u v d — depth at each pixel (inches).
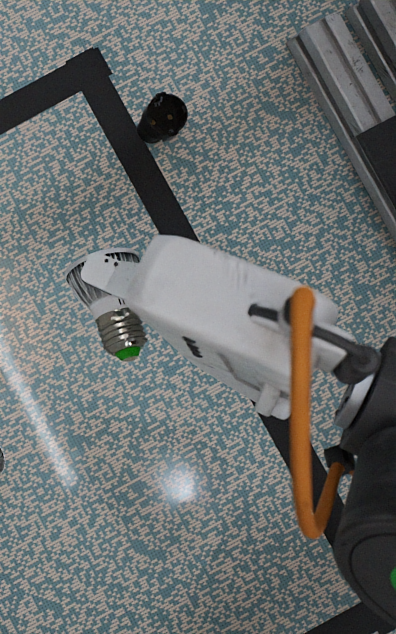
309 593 22.56
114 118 23.27
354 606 22.53
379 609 7.66
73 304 22.98
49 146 23.23
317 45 21.79
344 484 22.73
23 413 22.81
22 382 22.86
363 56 23.39
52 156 23.21
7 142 23.23
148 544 22.63
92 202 23.14
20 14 23.43
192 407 22.83
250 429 22.80
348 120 22.13
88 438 22.78
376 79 23.35
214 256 8.07
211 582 22.57
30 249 23.06
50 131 23.25
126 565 22.59
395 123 21.44
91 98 23.30
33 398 22.84
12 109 23.27
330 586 22.57
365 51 23.40
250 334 7.65
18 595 22.54
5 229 23.09
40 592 22.55
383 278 23.04
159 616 22.52
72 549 22.61
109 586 22.56
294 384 5.89
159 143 23.24
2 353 22.90
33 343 22.92
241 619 22.52
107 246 23.07
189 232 23.09
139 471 22.73
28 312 22.97
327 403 22.85
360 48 23.40
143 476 22.73
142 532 22.64
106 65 23.34
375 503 7.33
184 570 22.59
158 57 23.37
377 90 21.72
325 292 23.02
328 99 22.67
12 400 22.83
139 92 23.32
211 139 23.25
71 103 23.30
